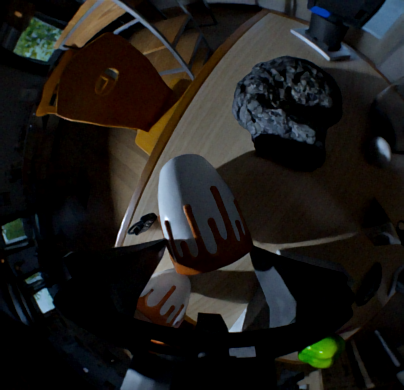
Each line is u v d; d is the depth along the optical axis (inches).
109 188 53.36
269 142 4.40
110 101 13.46
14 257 71.53
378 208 3.17
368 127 2.78
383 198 2.88
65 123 72.48
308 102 3.19
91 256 2.14
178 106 6.86
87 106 11.69
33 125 49.77
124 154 47.55
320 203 4.93
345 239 4.41
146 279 3.52
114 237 56.77
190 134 6.85
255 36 4.14
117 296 2.28
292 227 5.59
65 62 10.37
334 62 2.42
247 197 6.26
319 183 4.85
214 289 7.60
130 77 12.72
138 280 3.12
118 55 9.18
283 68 3.00
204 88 6.15
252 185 6.10
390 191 2.45
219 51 5.32
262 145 4.65
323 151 3.26
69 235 85.17
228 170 6.42
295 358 5.43
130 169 47.15
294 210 5.48
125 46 8.62
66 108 9.72
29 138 52.21
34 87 33.65
